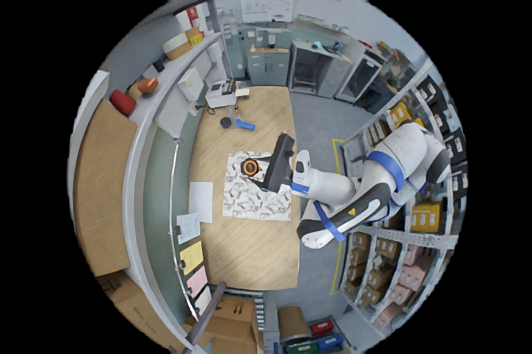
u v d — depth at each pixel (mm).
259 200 615
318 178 276
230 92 609
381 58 525
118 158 93
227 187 627
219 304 390
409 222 409
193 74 226
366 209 169
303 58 1304
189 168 648
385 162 155
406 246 365
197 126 714
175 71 169
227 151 671
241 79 1811
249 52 1066
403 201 219
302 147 1543
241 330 205
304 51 1157
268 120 717
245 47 1117
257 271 531
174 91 206
